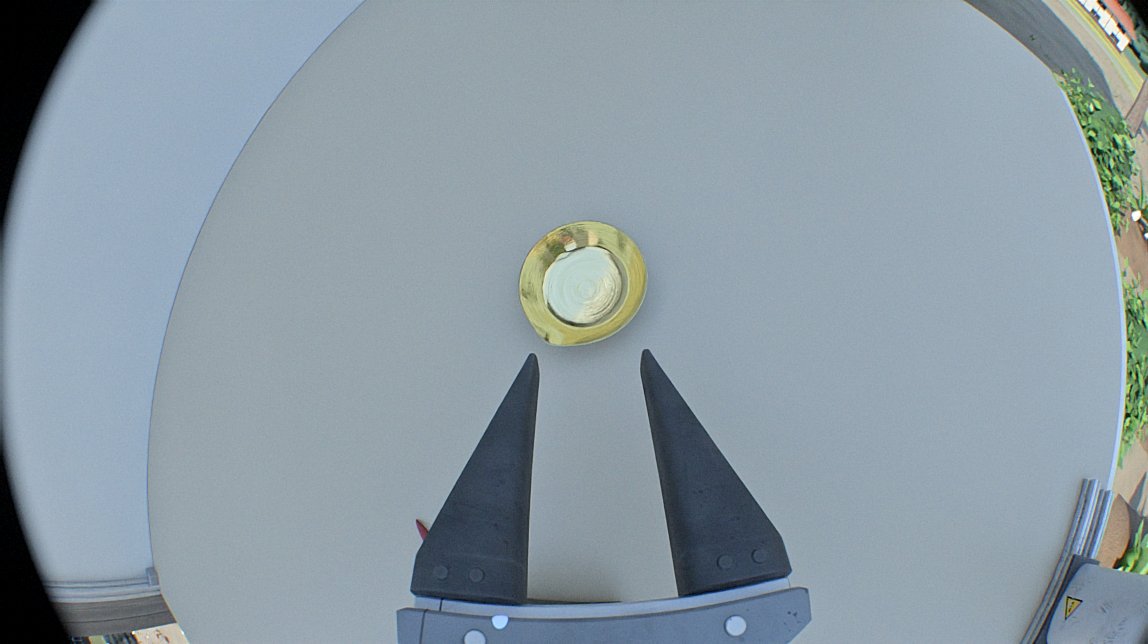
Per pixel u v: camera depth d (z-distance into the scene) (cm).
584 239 23.4
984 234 21.4
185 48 16.5
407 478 23.2
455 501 10.8
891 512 18.9
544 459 22.5
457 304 25.2
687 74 27.1
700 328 22.9
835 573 18.7
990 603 15.1
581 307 23.4
